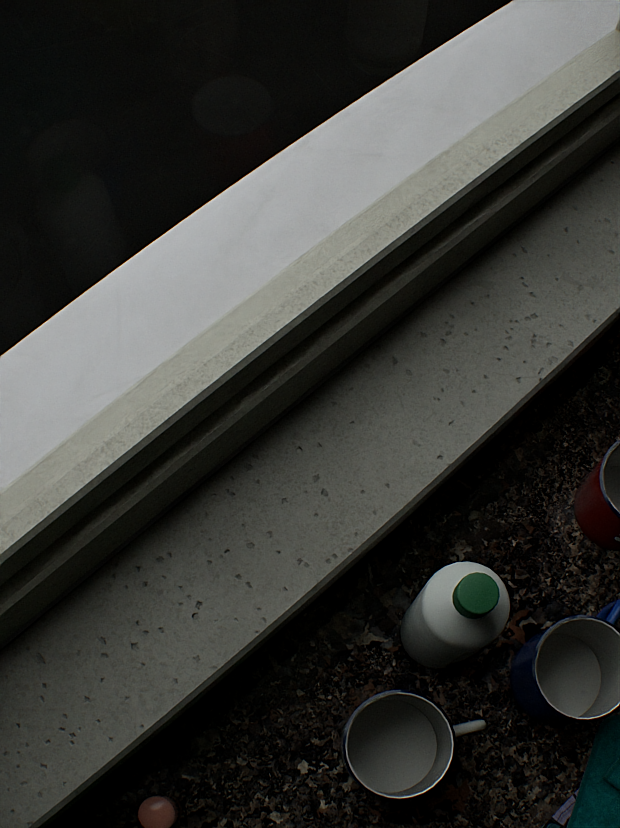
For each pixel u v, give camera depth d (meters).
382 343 0.733
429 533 0.808
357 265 0.647
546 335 0.736
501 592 0.625
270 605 0.653
